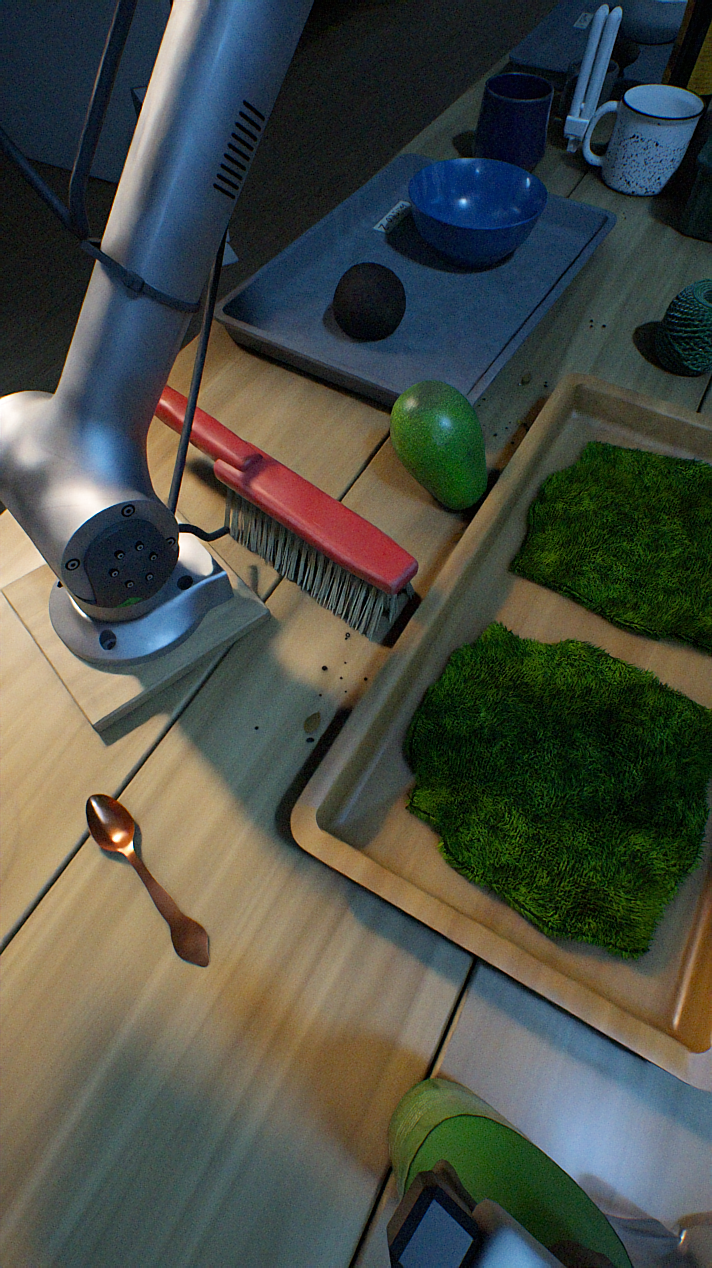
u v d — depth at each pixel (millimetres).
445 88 2662
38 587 430
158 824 362
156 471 503
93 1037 310
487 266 647
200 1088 300
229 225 2103
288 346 536
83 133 234
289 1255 271
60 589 411
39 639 410
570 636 418
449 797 353
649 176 704
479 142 728
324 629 429
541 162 766
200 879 347
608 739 372
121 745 386
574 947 324
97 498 293
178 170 244
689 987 312
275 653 420
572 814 352
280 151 2369
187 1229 275
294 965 326
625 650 413
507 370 568
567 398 500
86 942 331
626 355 580
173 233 256
